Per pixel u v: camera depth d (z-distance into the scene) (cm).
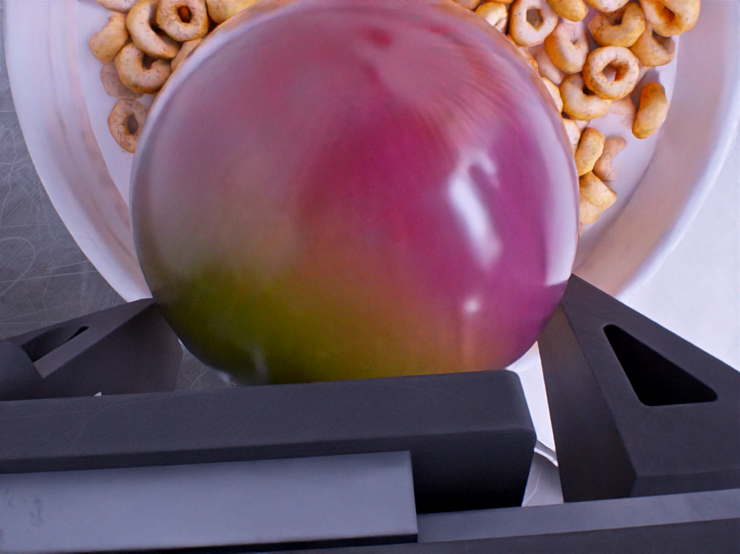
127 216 15.2
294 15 7.8
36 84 12.8
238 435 5.4
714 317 21.6
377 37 7.5
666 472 7.5
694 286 21.1
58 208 13.5
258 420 5.5
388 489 5.1
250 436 5.4
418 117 7.1
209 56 8.0
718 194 19.8
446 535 5.3
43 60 12.9
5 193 19.6
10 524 5.1
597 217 15.4
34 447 5.4
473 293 7.5
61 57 13.4
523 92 8.0
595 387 8.8
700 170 13.6
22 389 6.6
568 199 8.6
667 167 14.5
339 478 5.3
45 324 21.5
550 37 13.7
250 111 7.2
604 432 8.6
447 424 5.3
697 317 21.6
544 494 21.7
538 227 7.9
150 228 8.3
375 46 7.4
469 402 5.5
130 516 5.1
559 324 10.4
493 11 13.0
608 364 9.0
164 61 13.9
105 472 5.4
